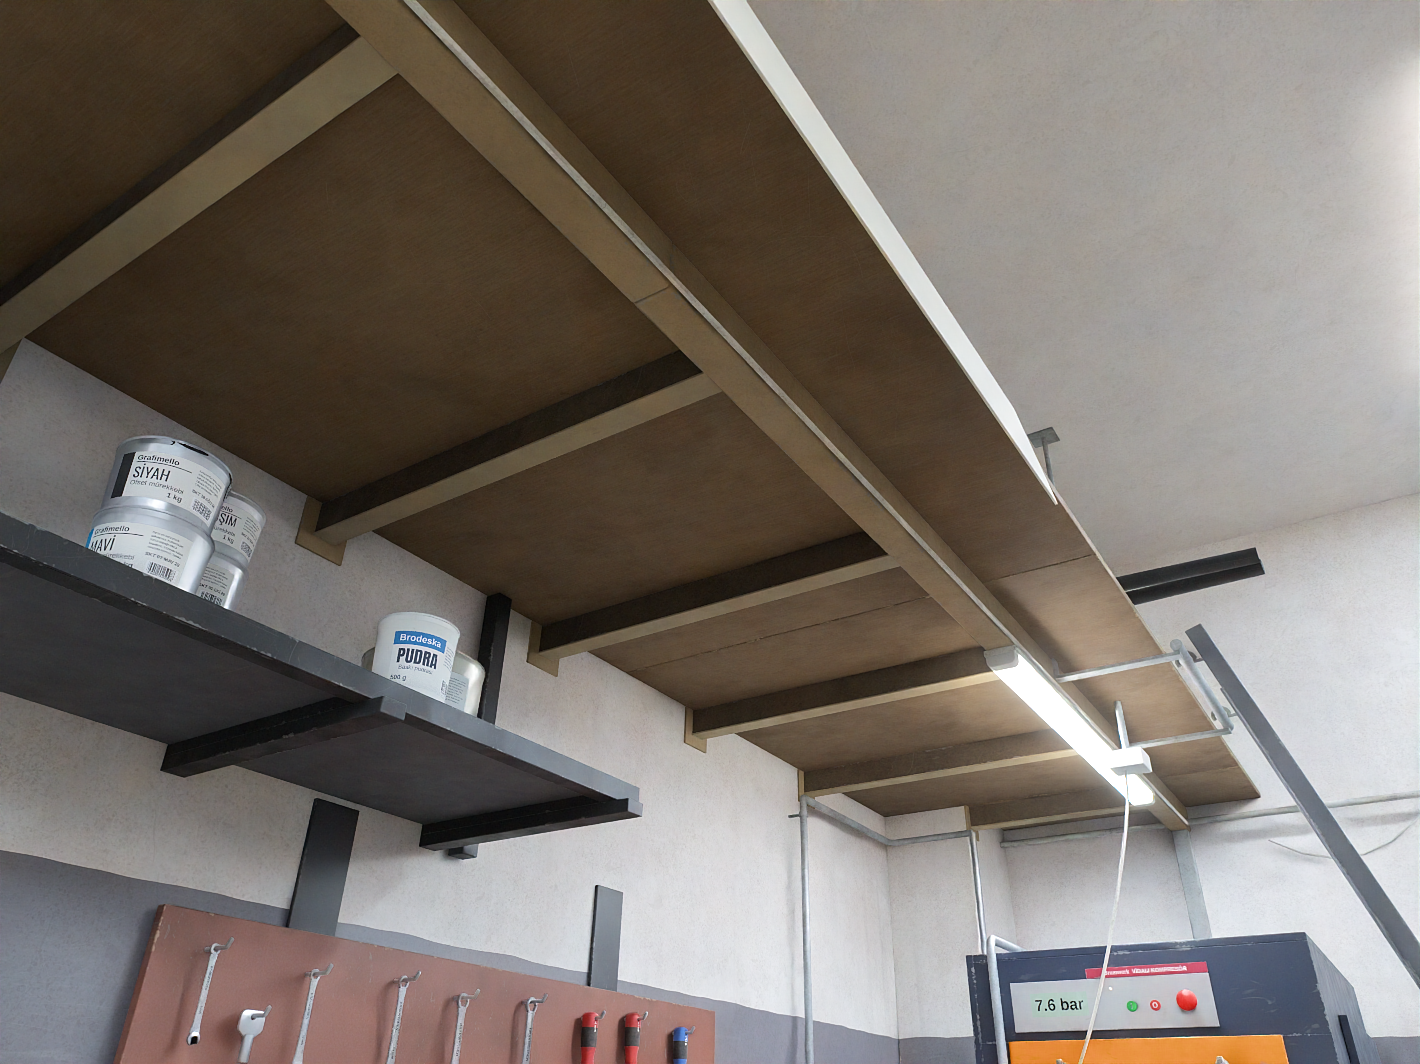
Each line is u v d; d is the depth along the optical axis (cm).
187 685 133.7
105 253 127.8
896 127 227.6
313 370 157.5
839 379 156.4
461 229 132.4
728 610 209.0
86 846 141.3
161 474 120.6
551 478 181.7
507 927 201.5
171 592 112.6
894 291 140.1
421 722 138.6
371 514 180.0
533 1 105.7
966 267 263.2
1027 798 338.7
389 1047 166.7
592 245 123.5
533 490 185.2
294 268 139.1
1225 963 221.4
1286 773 212.2
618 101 115.6
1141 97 219.8
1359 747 323.3
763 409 150.3
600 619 223.8
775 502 186.7
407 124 118.9
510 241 134.0
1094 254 258.4
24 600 113.2
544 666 230.6
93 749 145.5
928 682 241.1
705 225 130.9
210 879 154.5
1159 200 243.3
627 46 109.7
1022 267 262.7
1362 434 319.6
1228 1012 217.2
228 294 143.7
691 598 211.5
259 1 106.4
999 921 345.7
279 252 136.6
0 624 118.8
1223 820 330.8
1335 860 234.5
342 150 122.2
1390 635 332.3
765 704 264.4
